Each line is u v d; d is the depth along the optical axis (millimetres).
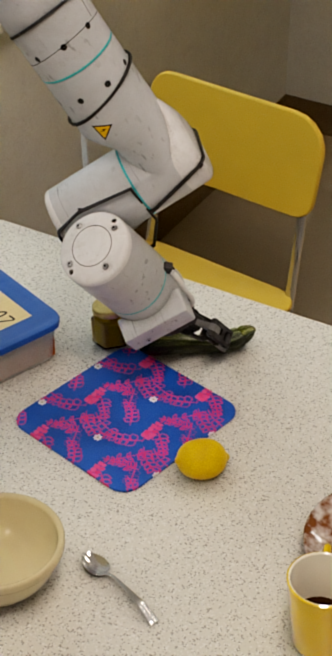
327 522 1690
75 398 1902
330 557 1525
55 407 1886
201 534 1690
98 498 1743
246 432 1848
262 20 3791
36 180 2980
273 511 1723
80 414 1874
